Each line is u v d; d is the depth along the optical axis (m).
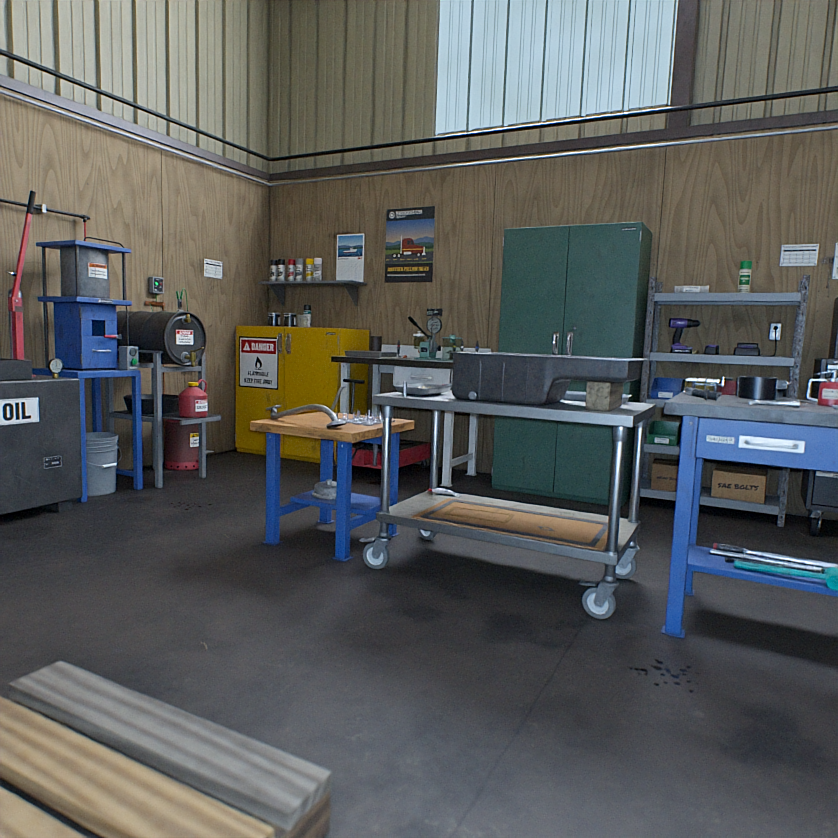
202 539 3.244
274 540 3.201
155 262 4.827
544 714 1.812
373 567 2.907
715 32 4.286
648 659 2.154
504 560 3.089
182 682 1.911
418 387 2.936
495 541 2.610
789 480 4.142
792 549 3.424
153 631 2.230
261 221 5.808
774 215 4.051
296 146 5.929
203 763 1.349
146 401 4.330
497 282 4.937
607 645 2.245
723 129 4.140
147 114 4.891
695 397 2.484
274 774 1.323
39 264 4.051
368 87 5.529
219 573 2.792
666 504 4.321
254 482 4.539
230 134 5.652
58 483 3.592
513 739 1.692
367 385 5.538
